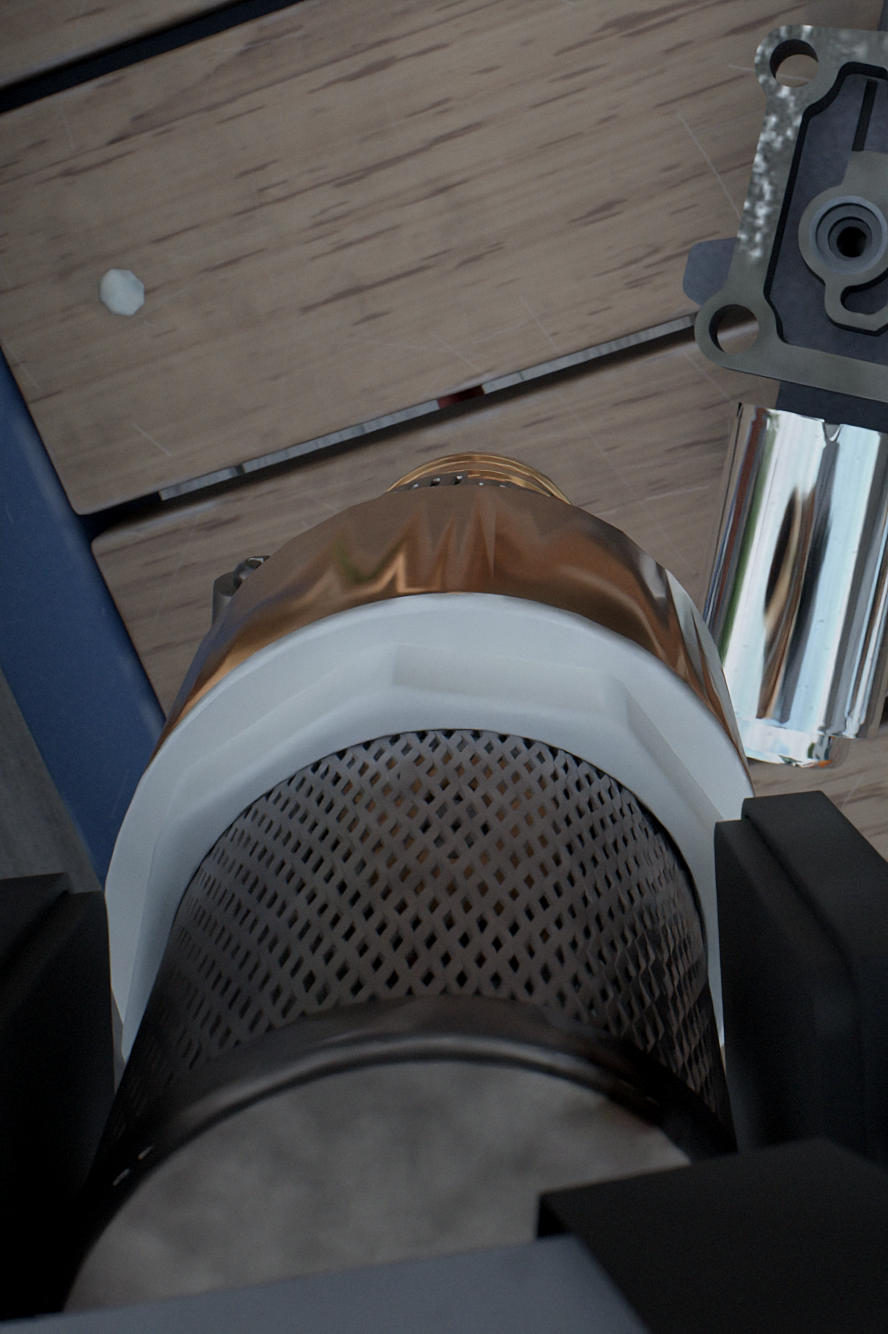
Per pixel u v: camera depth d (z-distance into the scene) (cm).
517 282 31.2
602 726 12.9
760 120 30.3
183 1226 9.2
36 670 33.5
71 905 11.3
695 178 30.6
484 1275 5.0
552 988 10.0
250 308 31.8
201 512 32.7
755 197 27.1
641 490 31.8
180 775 13.3
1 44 31.2
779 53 27.8
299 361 31.9
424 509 15.5
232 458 32.4
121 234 31.7
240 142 31.2
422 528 15.1
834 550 26.7
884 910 9.8
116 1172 9.2
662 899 12.1
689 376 31.3
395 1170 9.3
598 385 31.5
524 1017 9.6
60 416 32.5
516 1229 9.5
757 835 12.0
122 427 32.5
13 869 120.3
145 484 32.7
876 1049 9.0
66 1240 9.2
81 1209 9.2
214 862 12.2
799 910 10.3
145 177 31.5
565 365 109.7
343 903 10.6
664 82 30.3
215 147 31.3
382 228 31.3
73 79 33.1
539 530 15.4
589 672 13.6
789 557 26.7
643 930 11.2
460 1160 9.4
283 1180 9.2
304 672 13.3
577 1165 9.5
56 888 11.4
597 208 30.8
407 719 12.7
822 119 27.9
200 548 32.8
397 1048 9.2
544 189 30.9
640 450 31.6
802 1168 5.4
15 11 31.1
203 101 31.1
